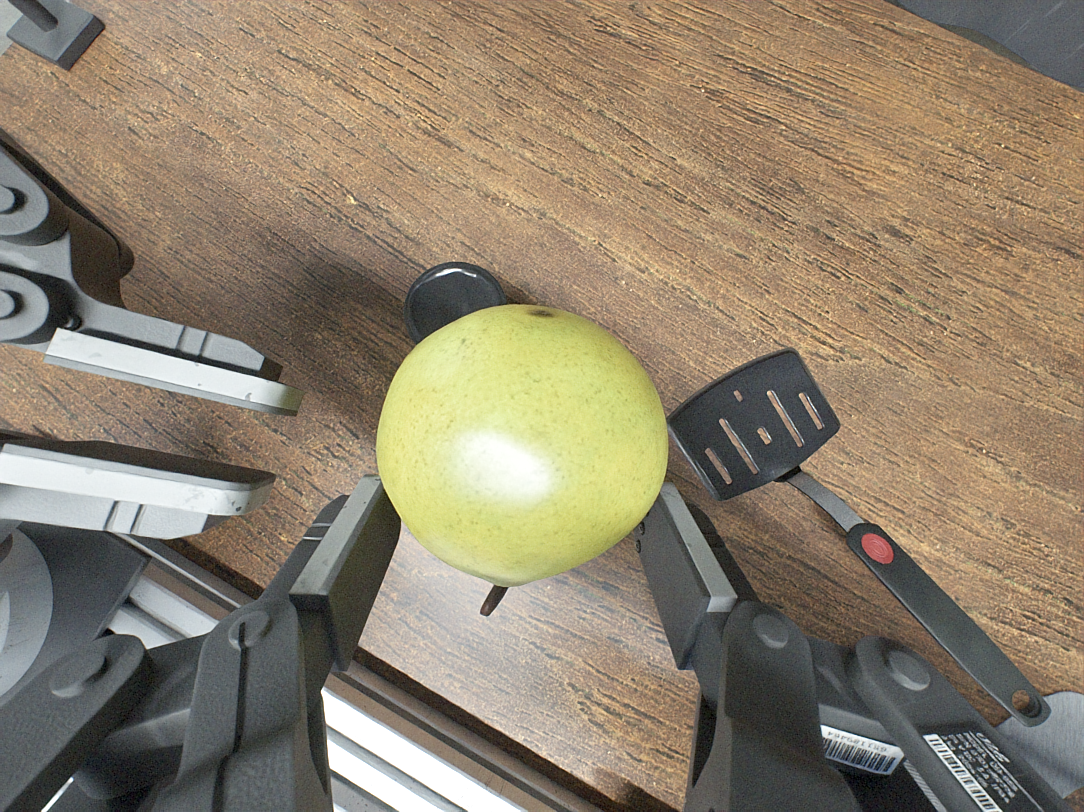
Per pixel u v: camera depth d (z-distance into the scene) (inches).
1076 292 13.89
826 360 13.38
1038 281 13.92
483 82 14.74
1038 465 12.97
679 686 11.84
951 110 14.88
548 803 10.77
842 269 13.87
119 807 2.11
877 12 15.48
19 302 2.66
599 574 12.27
